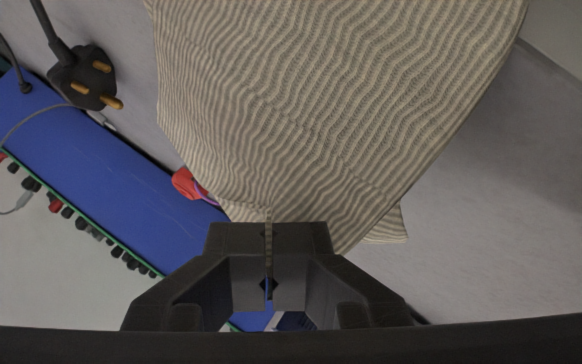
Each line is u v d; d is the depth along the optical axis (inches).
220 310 3.49
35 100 16.10
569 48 3.27
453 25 3.13
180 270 3.17
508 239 5.70
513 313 7.84
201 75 3.86
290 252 3.52
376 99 3.42
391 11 3.17
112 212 15.19
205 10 3.58
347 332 2.26
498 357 2.05
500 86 3.61
